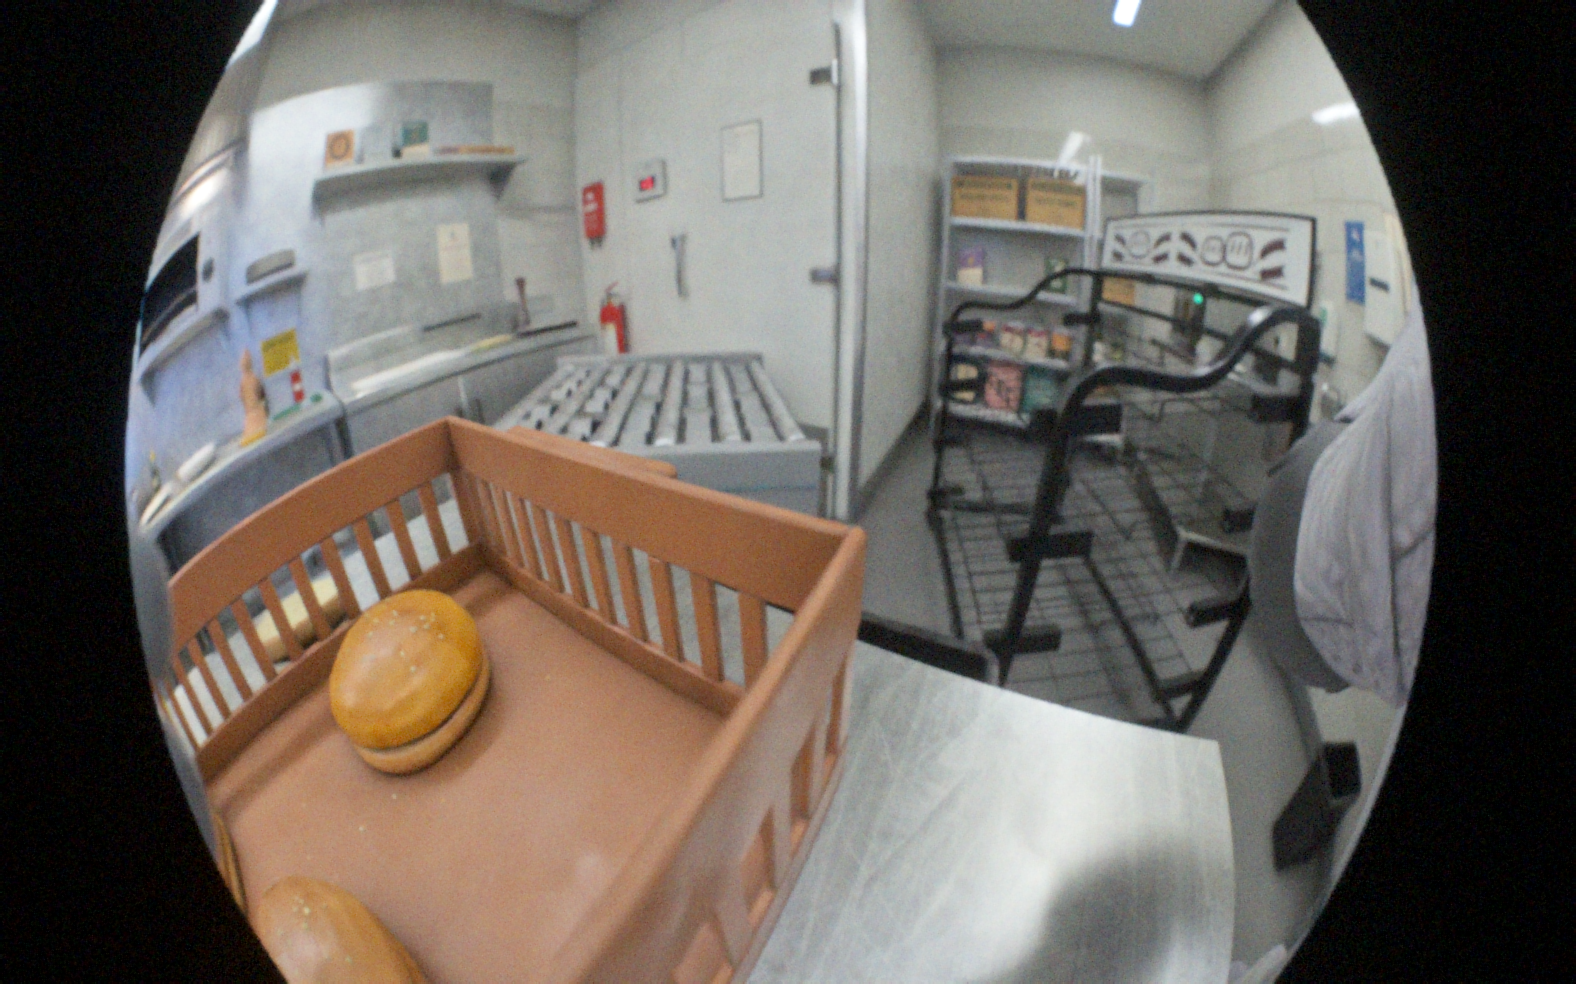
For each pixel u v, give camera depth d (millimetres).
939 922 126
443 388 1368
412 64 1280
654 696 218
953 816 165
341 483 198
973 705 216
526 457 219
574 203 2461
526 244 2239
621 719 204
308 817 106
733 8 1583
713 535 166
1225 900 82
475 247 1954
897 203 2068
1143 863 121
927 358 3380
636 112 2030
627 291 2475
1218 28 966
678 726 203
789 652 95
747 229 1884
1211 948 67
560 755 182
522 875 130
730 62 1628
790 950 122
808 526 144
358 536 213
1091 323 1605
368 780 142
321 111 935
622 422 1133
